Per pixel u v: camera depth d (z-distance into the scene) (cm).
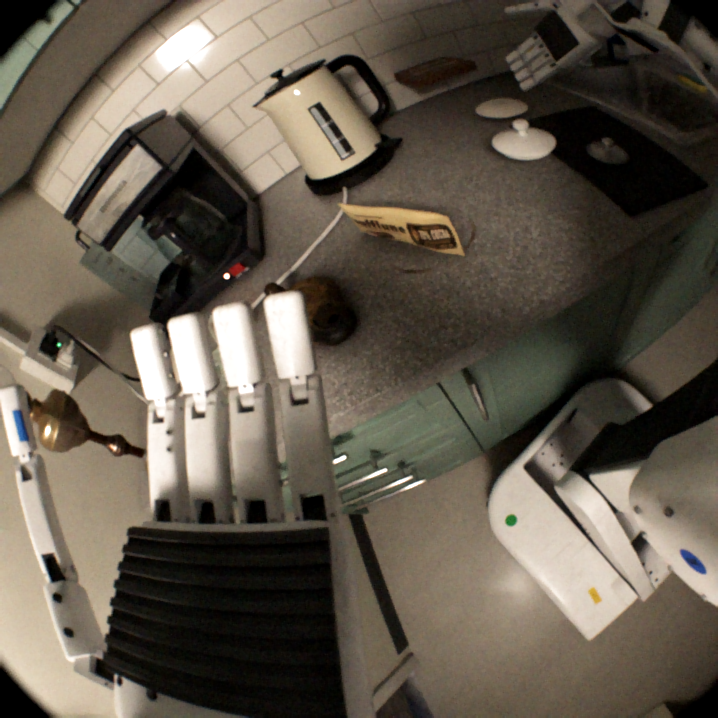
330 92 35.6
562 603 46.6
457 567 92.1
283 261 47.1
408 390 31.4
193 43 30.1
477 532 95.0
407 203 40.3
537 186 31.8
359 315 35.3
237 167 58.4
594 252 25.3
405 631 87.0
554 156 32.6
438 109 51.1
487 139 39.9
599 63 39.2
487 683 63.1
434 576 93.8
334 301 33.6
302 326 10.5
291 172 64.2
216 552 7.3
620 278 37.1
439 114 49.8
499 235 31.4
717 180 17.7
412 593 93.8
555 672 54.3
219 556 7.0
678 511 8.3
